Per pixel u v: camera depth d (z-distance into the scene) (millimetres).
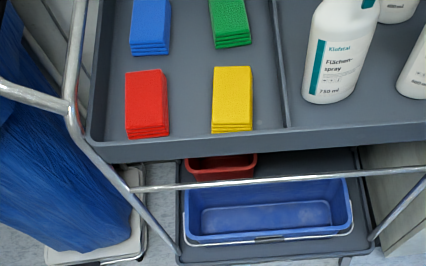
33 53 945
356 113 612
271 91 633
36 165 789
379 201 1247
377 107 615
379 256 1344
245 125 584
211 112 621
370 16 471
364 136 569
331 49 504
